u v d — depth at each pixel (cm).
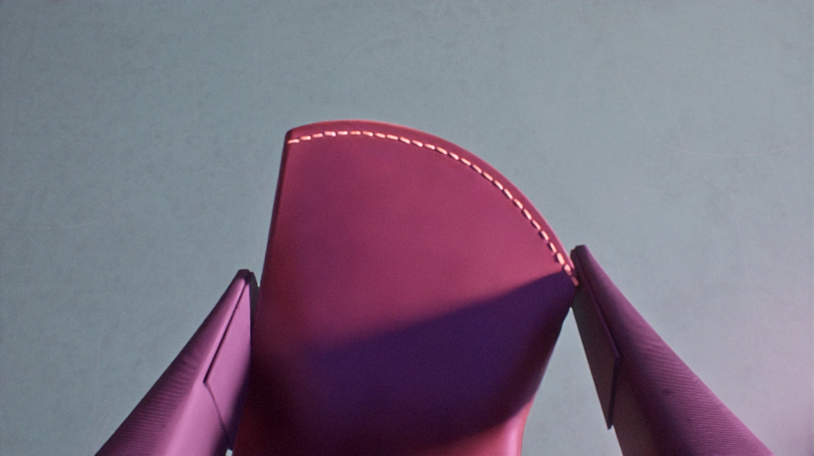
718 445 11.1
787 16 36.1
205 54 37.2
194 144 35.2
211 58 37.1
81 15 38.5
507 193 16.9
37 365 31.6
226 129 35.5
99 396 30.9
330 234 16.9
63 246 33.6
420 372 16.2
